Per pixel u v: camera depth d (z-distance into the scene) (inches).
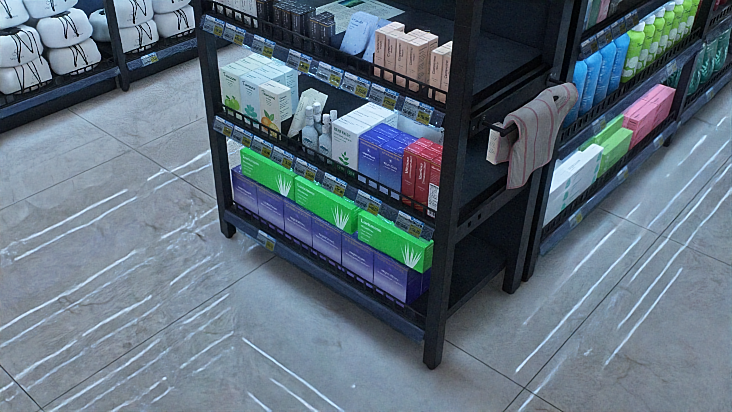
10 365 70.42
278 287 79.97
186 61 124.99
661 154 103.65
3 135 104.68
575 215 84.15
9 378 69.14
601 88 77.96
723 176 99.35
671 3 85.60
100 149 102.11
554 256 85.05
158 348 72.51
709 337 75.04
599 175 89.63
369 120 66.25
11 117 105.00
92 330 74.31
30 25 109.08
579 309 78.02
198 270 81.99
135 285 79.82
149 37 116.75
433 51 54.49
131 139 104.41
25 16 103.77
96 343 72.90
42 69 105.39
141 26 115.39
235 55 127.66
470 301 78.71
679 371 71.29
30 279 80.31
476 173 68.22
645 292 80.35
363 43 61.68
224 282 80.46
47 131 105.79
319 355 72.14
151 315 76.18
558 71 64.52
